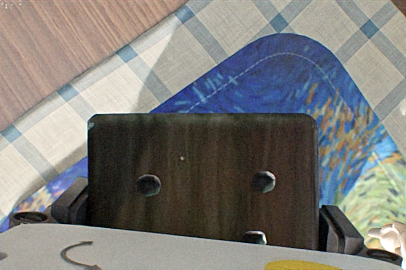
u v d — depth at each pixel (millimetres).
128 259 109
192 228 177
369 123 251
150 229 177
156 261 109
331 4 253
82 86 250
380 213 252
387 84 254
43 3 249
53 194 247
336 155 251
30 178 249
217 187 177
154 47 250
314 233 179
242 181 178
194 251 119
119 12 251
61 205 164
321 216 193
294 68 250
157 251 116
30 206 246
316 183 179
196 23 251
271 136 178
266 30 252
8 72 249
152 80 251
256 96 249
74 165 247
